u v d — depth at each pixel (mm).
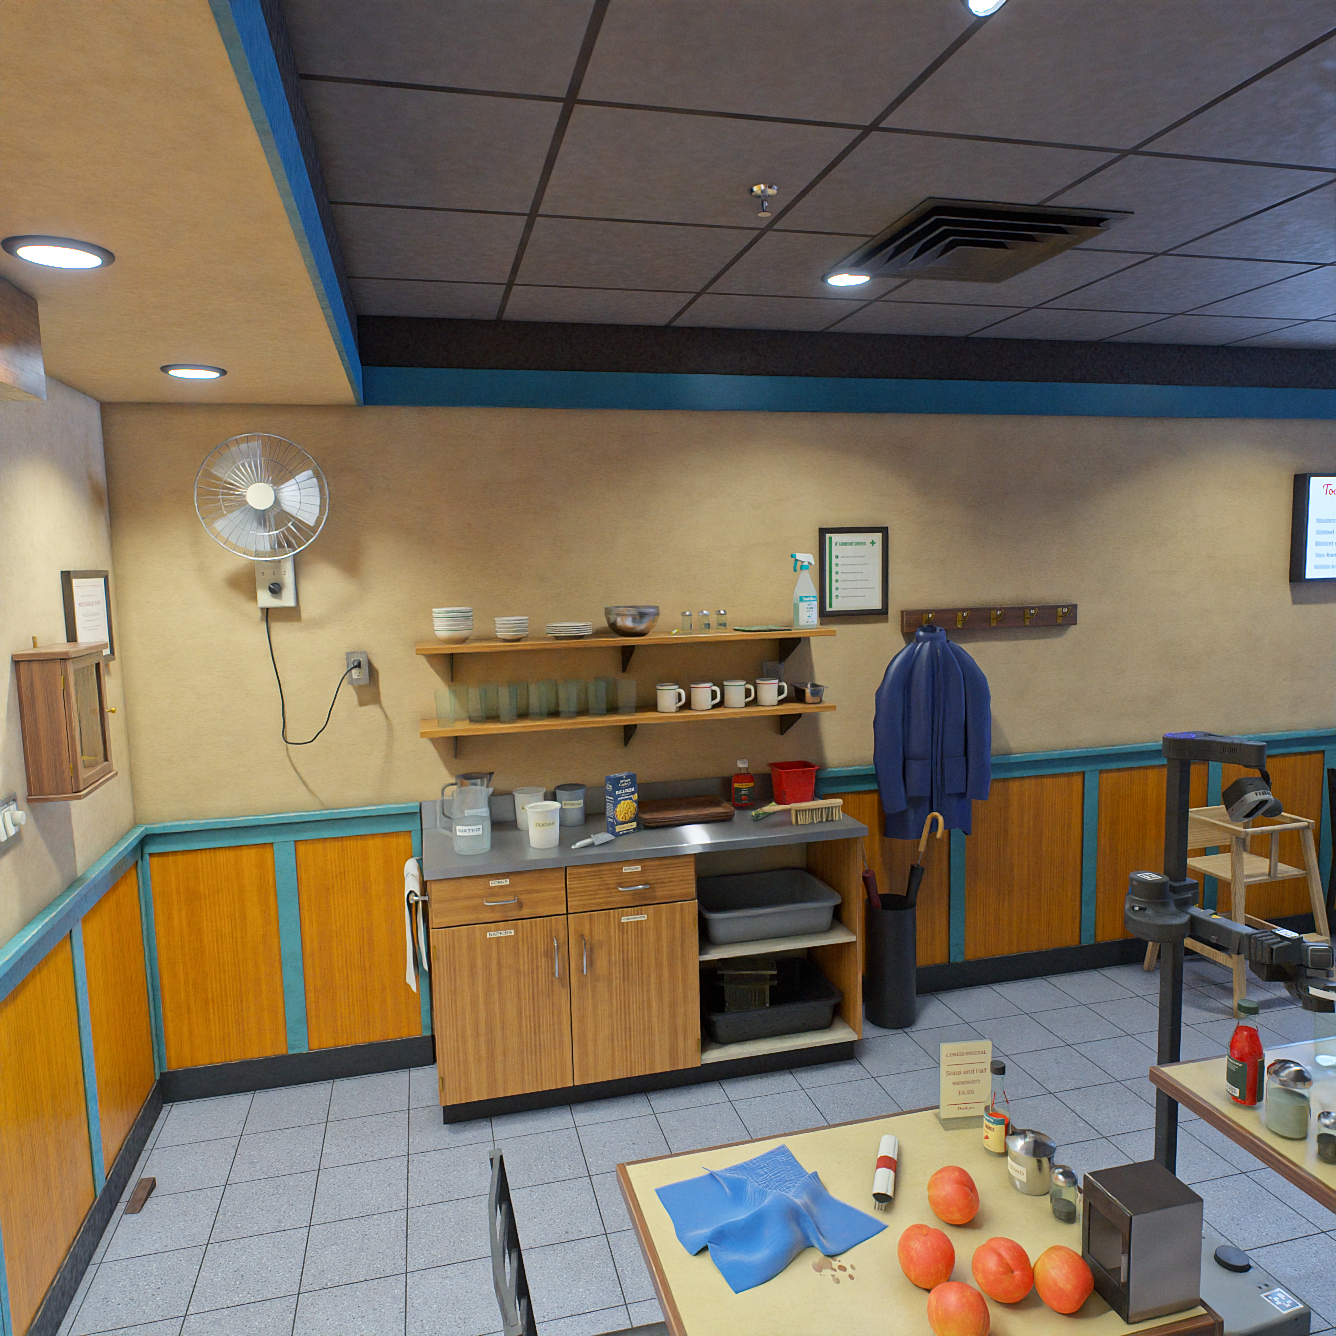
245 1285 2532
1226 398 4187
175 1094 3411
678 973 3317
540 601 3571
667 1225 1613
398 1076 3553
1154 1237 1375
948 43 1644
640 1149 3076
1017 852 4169
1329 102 1898
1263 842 4490
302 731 3412
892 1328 1386
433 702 3512
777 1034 3533
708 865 3829
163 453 3216
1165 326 3774
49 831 2556
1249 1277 2258
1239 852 3867
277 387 2976
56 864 2591
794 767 3815
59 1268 2440
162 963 3365
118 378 2780
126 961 3096
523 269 2844
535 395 3472
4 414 2410
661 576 3673
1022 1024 3829
